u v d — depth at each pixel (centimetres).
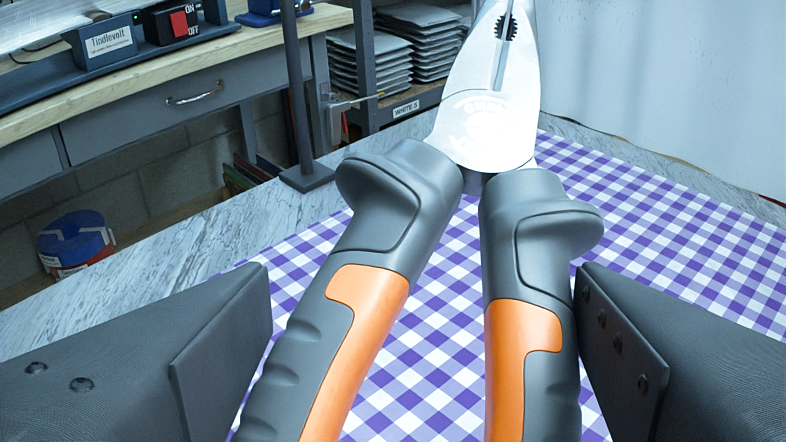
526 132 14.5
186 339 8.9
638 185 78.8
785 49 64.2
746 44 68.0
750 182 76.0
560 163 84.7
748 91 70.5
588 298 11.4
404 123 98.3
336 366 11.1
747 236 67.6
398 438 47.9
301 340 11.3
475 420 48.9
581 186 79.2
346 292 11.8
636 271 63.7
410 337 57.7
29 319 61.5
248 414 10.8
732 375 6.7
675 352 7.8
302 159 81.7
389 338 57.8
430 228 12.8
